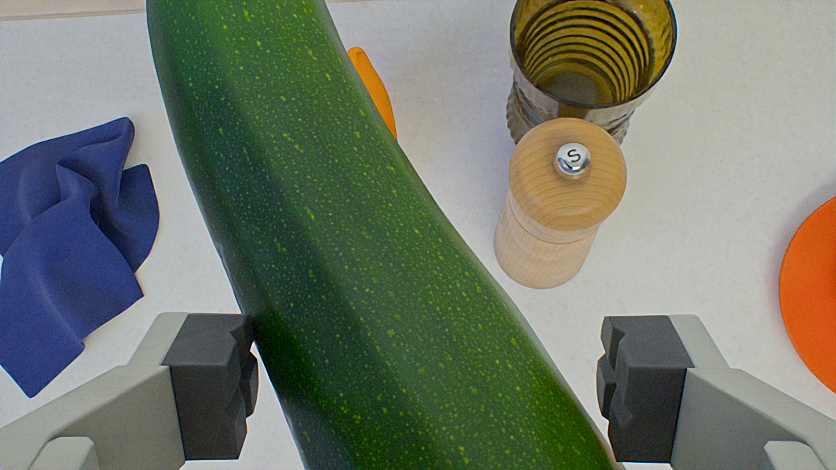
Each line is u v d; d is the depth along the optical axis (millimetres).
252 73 128
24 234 469
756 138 470
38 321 482
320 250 120
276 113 126
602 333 127
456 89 493
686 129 475
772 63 479
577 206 302
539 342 129
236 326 121
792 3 486
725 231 461
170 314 124
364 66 445
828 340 430
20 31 527
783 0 487
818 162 464
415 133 489
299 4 135
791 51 480
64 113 512
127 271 478
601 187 302
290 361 122
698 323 121
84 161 487
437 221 128
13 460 91
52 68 519
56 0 529
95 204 482
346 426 115
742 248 458
